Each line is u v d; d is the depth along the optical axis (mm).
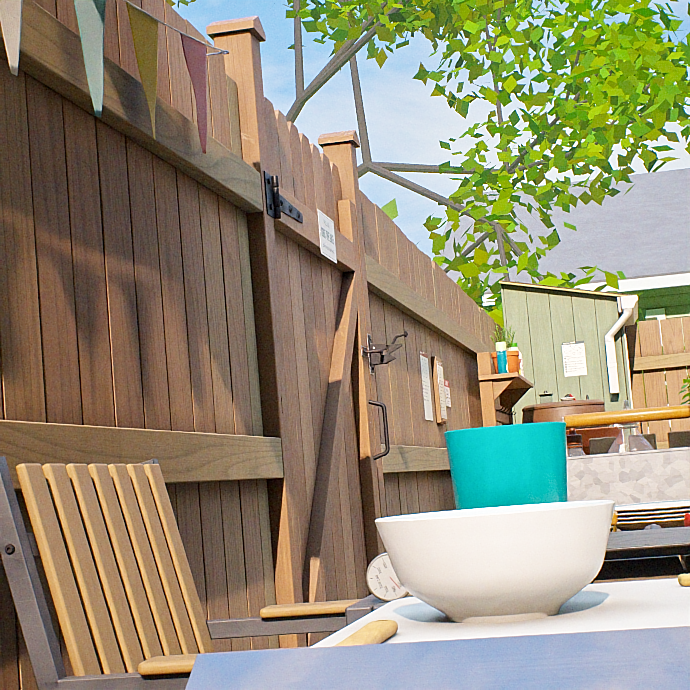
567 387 9175
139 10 2428
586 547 861
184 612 1906
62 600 1514
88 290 2272
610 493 2429
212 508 2807
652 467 2419
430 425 5918
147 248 2574
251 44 3331
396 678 444
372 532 4283
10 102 2040
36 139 2123
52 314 2118
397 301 5137
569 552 852
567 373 9180
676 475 2410
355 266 4364
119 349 2382
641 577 1382
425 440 5734
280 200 3449
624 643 438
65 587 1531
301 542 3495
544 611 876
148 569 1819
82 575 1591
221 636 2000
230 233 3136
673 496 2408
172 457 2469
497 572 843
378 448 4444
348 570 4008
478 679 436
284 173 3710
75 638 1512
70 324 2183
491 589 848
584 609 907
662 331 10183
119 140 2484
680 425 10109
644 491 2418
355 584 4084
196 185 2918
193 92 2964
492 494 1002
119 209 2450
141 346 2490
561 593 865
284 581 3216
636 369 10159
